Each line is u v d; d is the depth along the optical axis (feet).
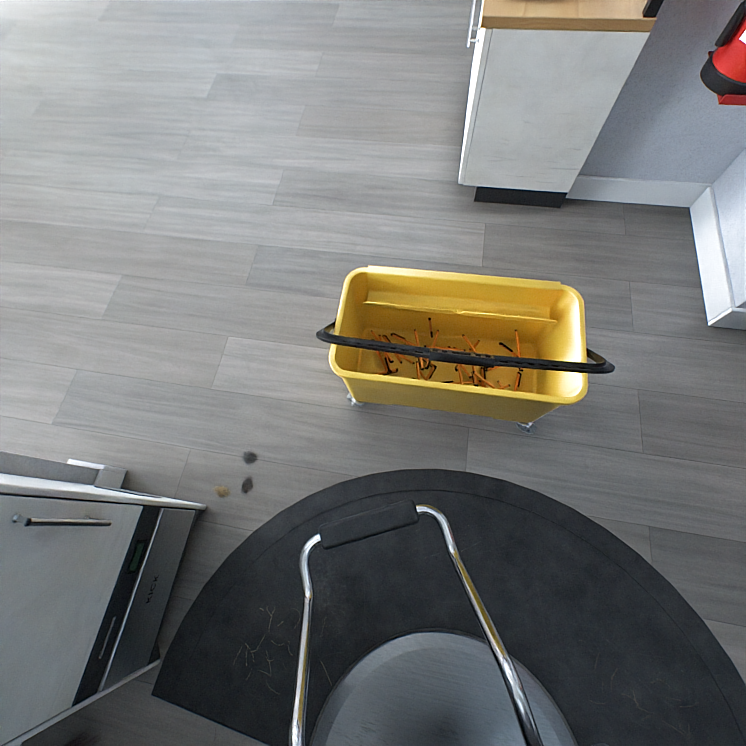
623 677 2.804
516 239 4.308
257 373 3.920
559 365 2.229
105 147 5.329
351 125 5.159
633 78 3.298
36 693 1.982
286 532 3.320
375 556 3.205
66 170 5.212
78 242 4.726
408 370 3.470
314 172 4.890
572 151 3.774
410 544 3.220
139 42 6.194
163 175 5.052
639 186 4.173
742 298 3.458
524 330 3.300
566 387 2.726
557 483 3.345
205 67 5.838
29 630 1.896
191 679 2.977
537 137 3.705
